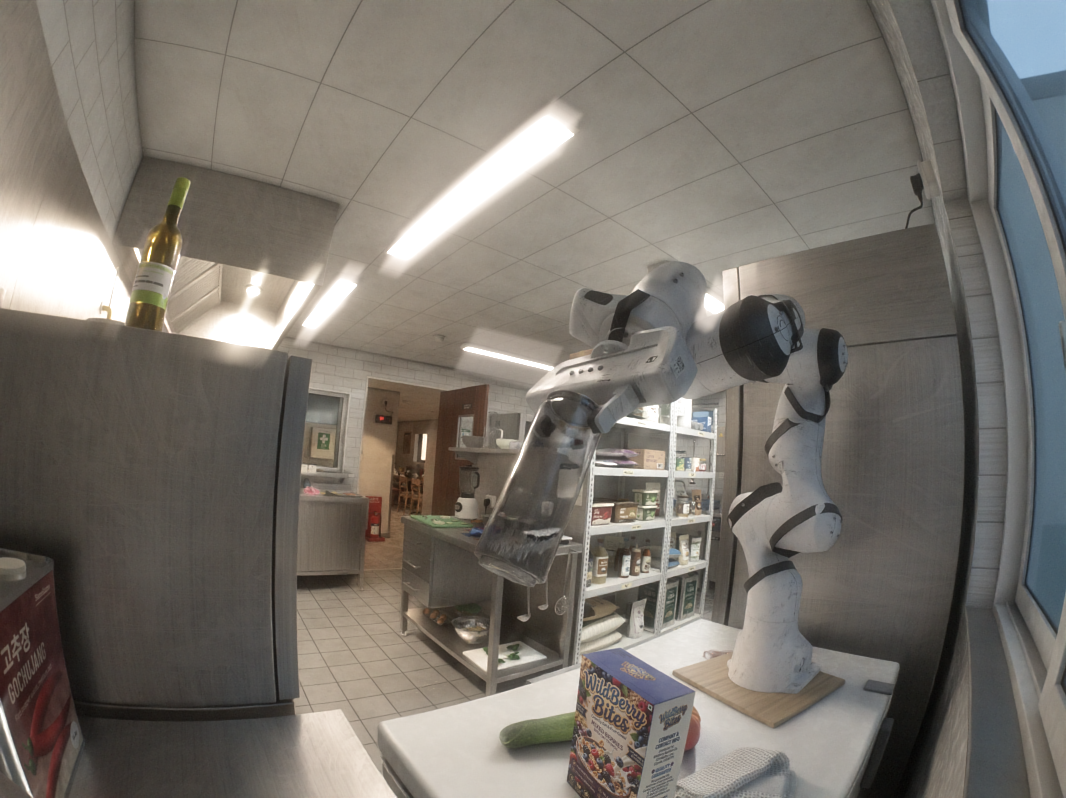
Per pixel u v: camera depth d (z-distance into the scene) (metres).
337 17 0.776
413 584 2.721
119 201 1.084
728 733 0.580
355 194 1.618
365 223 1.861
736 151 1.187
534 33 0.853
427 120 1.195
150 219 1.217
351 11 0.763
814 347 0.715
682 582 3.132
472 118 1.186
